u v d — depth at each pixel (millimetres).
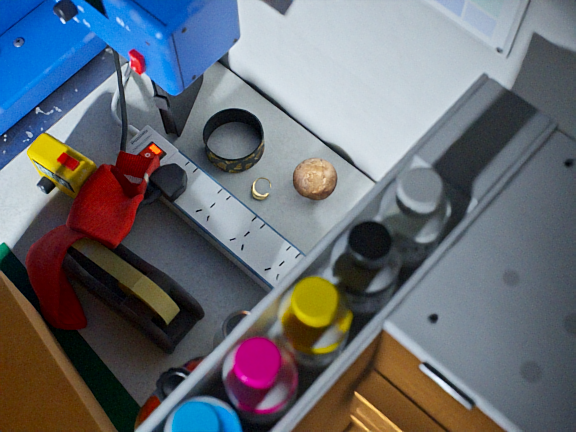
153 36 657
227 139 1002
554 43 603
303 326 476
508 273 511
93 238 882
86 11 724
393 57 766
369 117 882
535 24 603
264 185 978
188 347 902
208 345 902
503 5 603
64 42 997
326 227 956
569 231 522
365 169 981
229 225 925
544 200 531
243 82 1034
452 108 555
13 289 792
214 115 981
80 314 904
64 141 1002
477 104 556
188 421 437
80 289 928
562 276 510
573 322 499
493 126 550
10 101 966
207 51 717
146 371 891
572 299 505
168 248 947
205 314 916
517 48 635
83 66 1043
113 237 879
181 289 881
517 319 500
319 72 888
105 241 876
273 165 988
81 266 916
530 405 480
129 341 905
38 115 1015
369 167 970
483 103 557
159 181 924
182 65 700
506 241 520
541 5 584
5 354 720
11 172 986
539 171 539
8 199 972
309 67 896
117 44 729
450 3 644
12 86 973
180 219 961
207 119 1013
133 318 863
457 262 514
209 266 938
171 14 658
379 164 946
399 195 495
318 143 999
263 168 986
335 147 996
